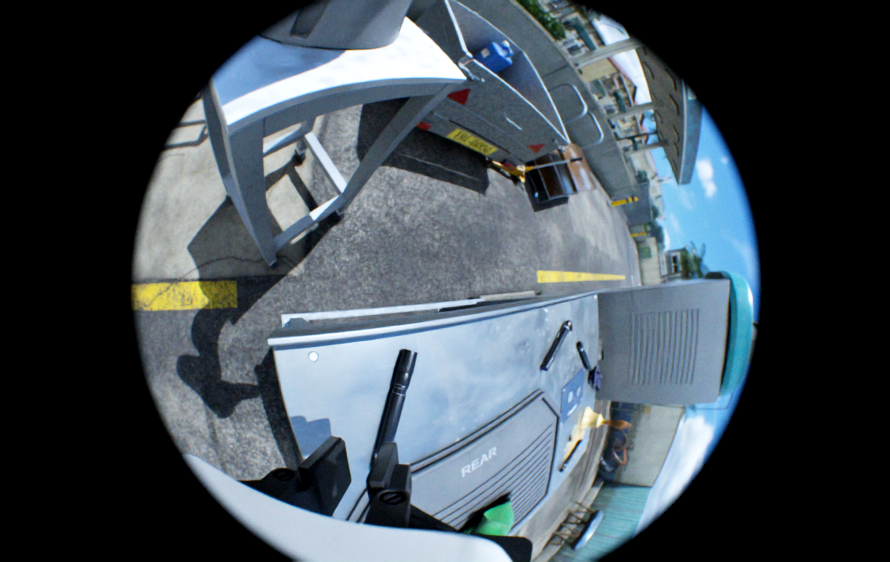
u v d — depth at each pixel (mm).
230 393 522
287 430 641
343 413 164
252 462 491
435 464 202
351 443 163
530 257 1815
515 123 957
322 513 50
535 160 1839
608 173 4824
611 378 708
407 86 237
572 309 476
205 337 493
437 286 1191
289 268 747
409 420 203
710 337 385
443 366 236
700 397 374
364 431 173
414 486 187
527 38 1481
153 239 321
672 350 514
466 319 215
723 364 317
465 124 977
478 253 1411
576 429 504
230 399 515
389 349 200
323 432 149
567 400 445
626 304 679
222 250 565
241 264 619
